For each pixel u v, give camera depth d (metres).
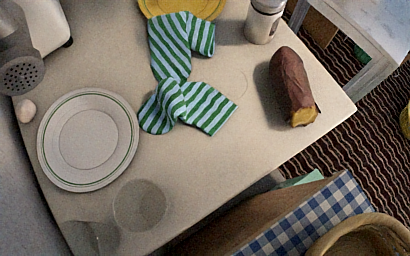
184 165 0.450
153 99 0.477
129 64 0.508
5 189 0.348
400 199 1.232
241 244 0.357
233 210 0.995
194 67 0.507
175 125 0.472
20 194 0.385
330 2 0.542
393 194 1.243
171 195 0.435
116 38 0.526
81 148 0.453
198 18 0.493
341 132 1.344
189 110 0.471
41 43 0.451
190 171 0.447
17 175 0.408
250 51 0.519
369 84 0.613
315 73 0.505
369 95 1.409
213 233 0.698
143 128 0.464
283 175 1.277
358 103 1.394
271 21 0.456
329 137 1.336
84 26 0.536
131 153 0.438
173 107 0.426
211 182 0.442
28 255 0.315
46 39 0.452
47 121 0.455
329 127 0.473
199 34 0.494
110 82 0.497
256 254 0.336
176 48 0.503
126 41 0.524
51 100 0.485
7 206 0.331
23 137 0.463
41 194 0.463
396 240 0.281
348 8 0.532
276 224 0.347
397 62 0.495
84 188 0.420
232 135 0.467
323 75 0.504
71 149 0.452
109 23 0.537
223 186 0.440
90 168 0.443
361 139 1.333
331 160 1.300
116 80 0.498
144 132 0.467
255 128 0.471
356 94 0.680
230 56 0.515
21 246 0.312
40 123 0.471
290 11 1.564
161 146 0.460
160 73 0.493
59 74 0.502
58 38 0.471
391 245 0.295
